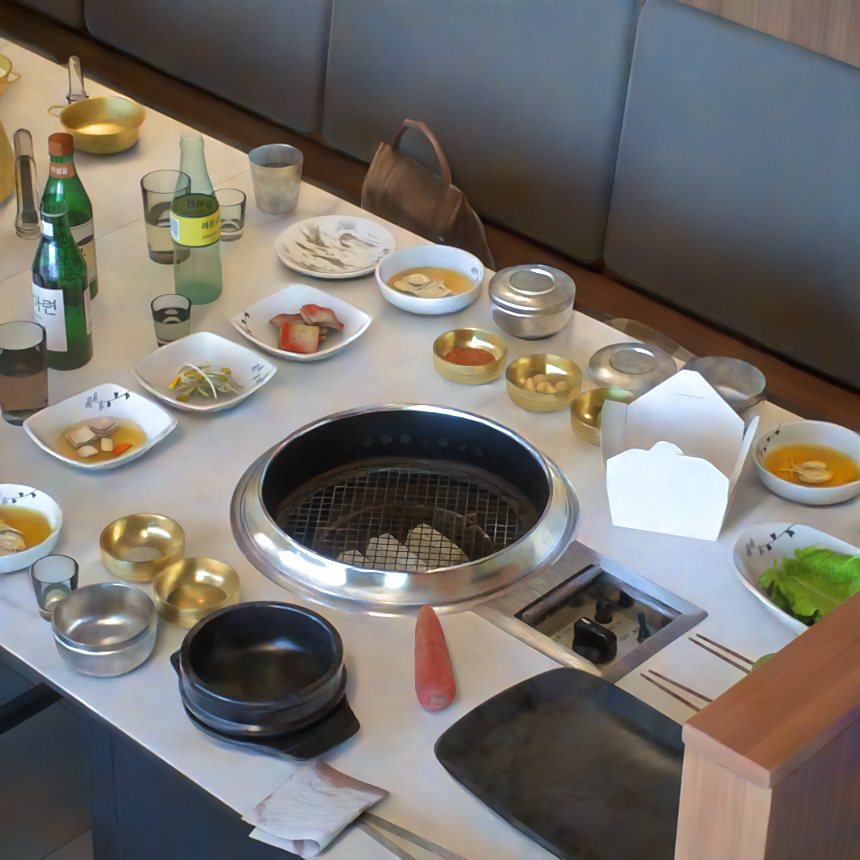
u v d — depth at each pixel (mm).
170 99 4103
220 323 2920
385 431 2727
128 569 2465
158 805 2703
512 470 2690
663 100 3357
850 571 2464
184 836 2690
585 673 2340
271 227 3122
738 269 3350
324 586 2470
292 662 2344
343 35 3756
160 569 2472
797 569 2475
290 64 3855
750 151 3283
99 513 2587
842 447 2682
